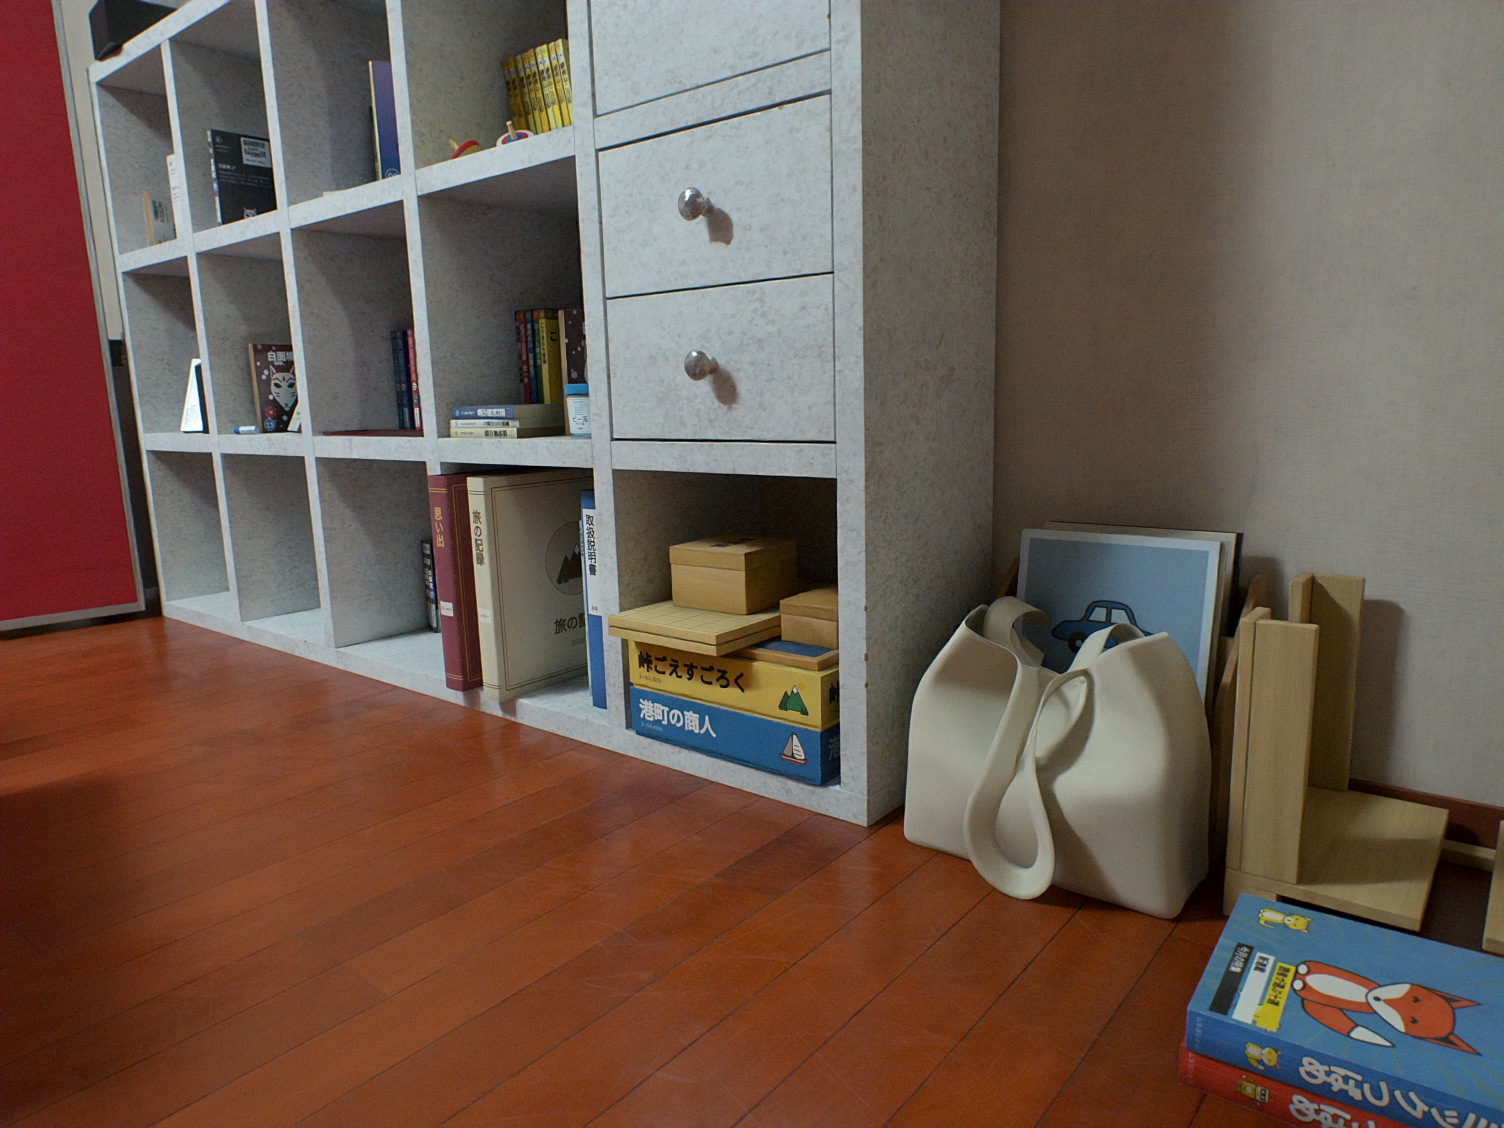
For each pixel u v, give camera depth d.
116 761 1.330
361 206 1.491
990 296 1.177
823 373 1.013
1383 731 1.014
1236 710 0.839
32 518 2.057
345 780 1.241
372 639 1.816
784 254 1.021
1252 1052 0.631
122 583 2.178
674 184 1.099
